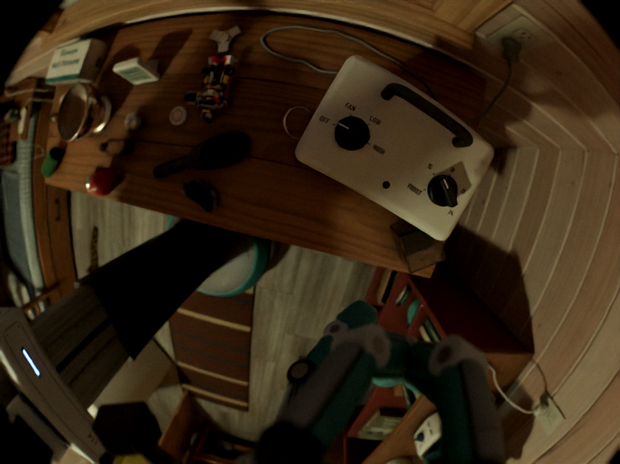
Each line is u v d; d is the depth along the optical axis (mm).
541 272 587
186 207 498
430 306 715
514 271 717
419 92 217
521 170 739
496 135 758
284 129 446
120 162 461
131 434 56
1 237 927
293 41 384
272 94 423
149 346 1614
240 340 1665
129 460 1596
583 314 391
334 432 59
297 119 439
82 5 198
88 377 408
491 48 292
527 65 279
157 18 356
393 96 219
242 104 429
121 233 1428
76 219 1396
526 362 529
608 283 329
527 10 150
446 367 75
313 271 1479
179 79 404
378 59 393
